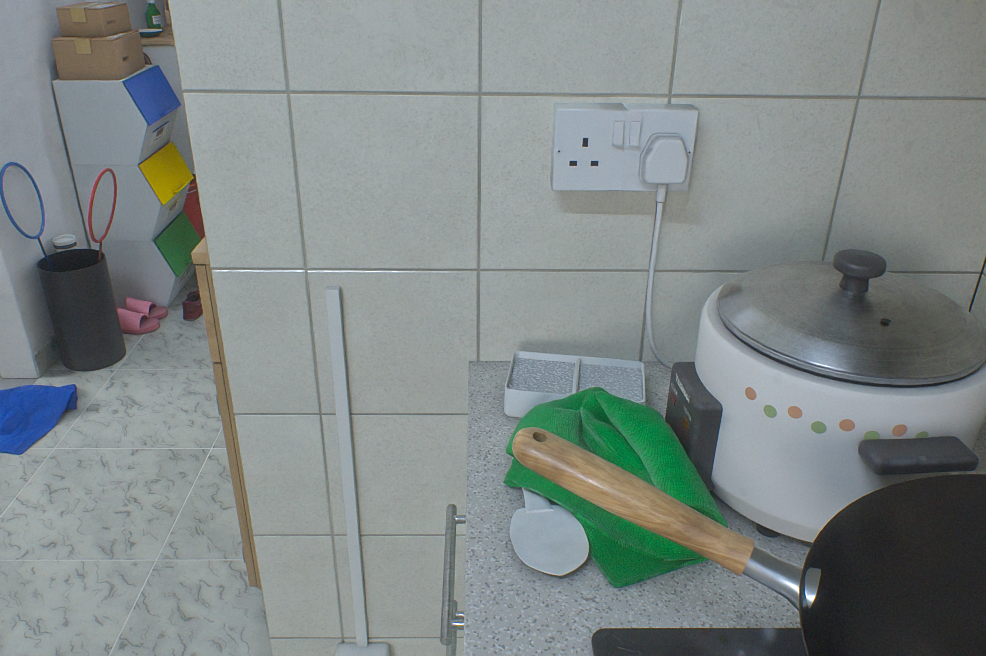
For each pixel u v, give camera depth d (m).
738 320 0.677
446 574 0.815
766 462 0.662
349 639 1.203
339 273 0.930
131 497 2.098
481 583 0.657
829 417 0.616
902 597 0.512
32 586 1.819
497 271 0.933
